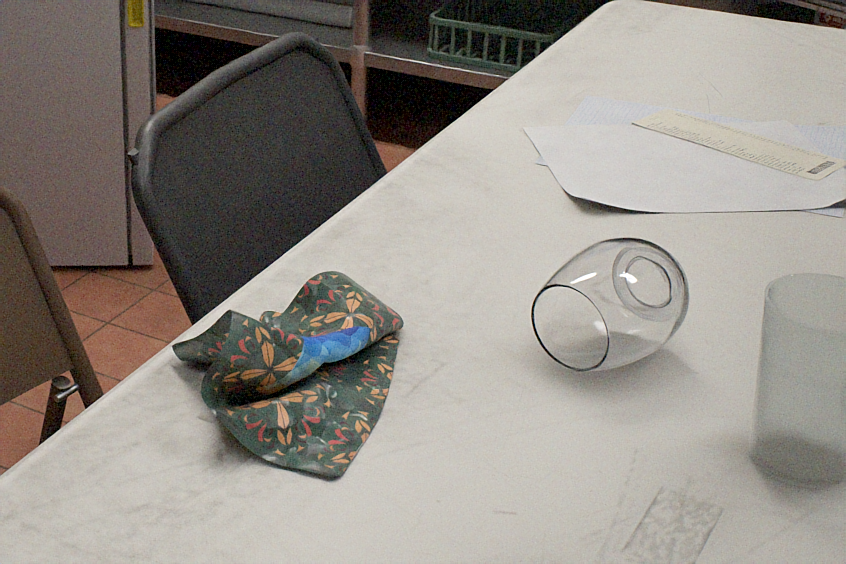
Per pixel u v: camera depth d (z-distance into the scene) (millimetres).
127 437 936
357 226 1233
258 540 835
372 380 989
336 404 946
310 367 952
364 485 884
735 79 1572
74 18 2529
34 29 2538
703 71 1599
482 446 921
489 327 1066
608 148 1387
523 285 1127
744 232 1212
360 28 3223
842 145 1385
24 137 2627
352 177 1657
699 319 1073
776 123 1440
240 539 836
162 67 3884
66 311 1320
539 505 862
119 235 2714
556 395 977
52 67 2568
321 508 862
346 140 1665
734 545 825
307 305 1044
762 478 885
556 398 973
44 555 824
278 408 924
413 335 1056
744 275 1138
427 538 834
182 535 840
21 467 906
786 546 823
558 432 935
